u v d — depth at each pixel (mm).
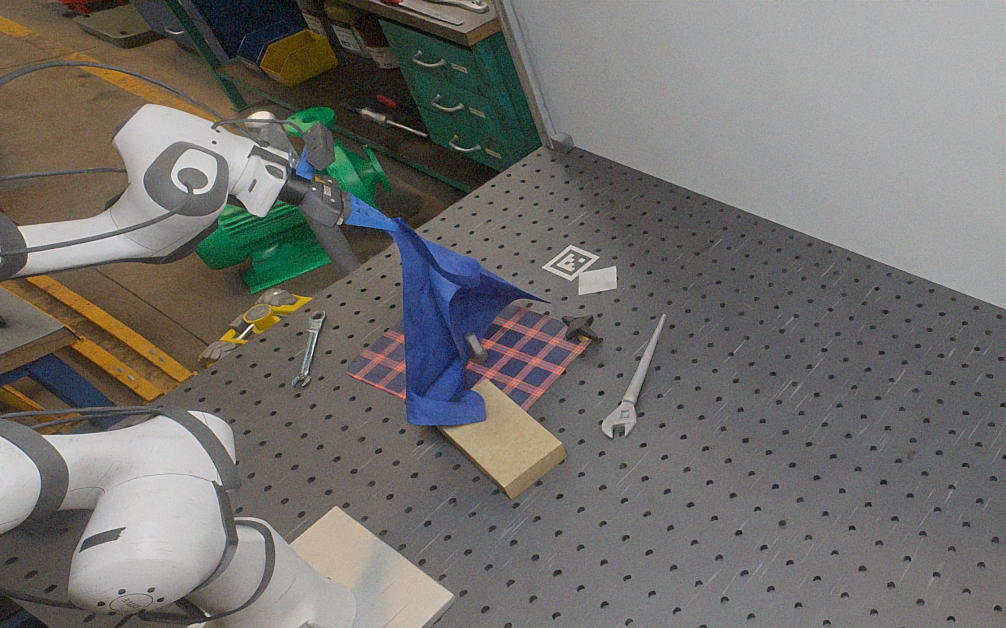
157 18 4103
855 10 1443
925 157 1557
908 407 1521
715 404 1551
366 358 1686
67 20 4575
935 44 1395
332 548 1362
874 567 1302
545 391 1614
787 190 1834
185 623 1075
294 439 1551
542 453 1445
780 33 1569
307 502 1450
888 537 1337
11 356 1679
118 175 3530
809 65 1577
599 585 1308
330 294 1834
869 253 1811
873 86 1522
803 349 1638
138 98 3989
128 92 4031
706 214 1963
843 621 1244
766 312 1718
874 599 1266
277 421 1584
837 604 1263
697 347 1658
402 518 1416
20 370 1724
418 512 1423
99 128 3802
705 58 1722
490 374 1636
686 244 1889
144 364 2735
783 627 1243
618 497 1420
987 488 1392
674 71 1800
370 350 1702
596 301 1770
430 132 2895
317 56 3625
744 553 1332
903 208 1670
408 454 1511
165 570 952
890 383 1564
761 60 1638
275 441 1550
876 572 1296
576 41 1924
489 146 2712
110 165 3586
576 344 1681
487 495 1439
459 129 2759
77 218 3323
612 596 1294
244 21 3909
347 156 2986
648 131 1983
